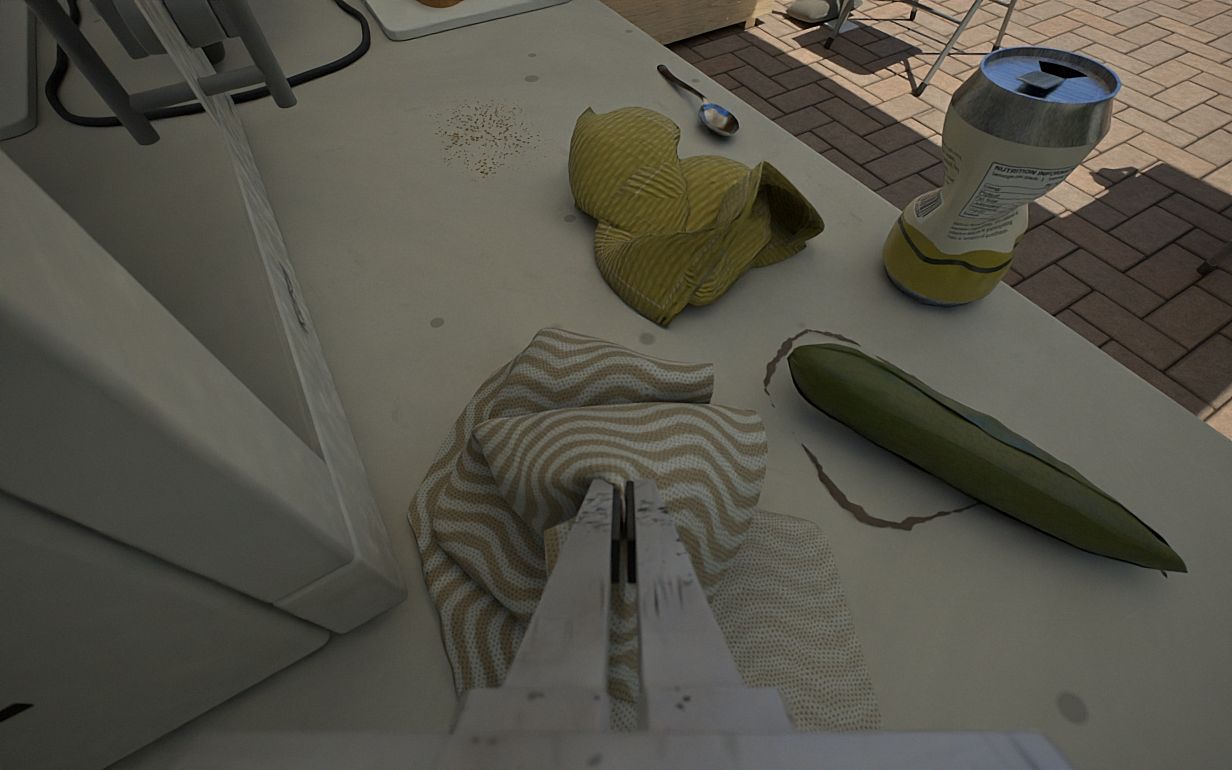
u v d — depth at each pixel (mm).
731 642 214
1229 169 1628
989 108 237
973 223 271
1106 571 231
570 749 55
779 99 1879
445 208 375
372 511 218
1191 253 1421
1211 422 1124
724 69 2005
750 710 73
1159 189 1576
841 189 384
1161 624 218
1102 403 279
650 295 308
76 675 138
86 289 95
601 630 92
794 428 272
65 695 142
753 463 203
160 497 112
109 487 104
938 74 1973
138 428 98
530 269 339
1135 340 1252
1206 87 1910
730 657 85
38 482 95
